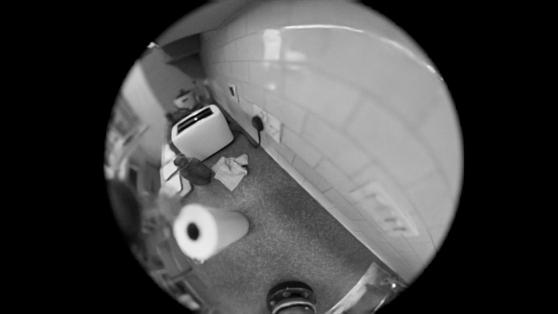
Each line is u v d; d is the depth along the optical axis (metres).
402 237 0.108
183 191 0.308
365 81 0.076
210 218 0.126
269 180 0.404
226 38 0.154
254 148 0.485
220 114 0.349
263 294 0.156
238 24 0.096
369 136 0.114
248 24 0.091
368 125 0.107
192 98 0.642
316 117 0.169
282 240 0.286
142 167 0.719
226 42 0.169
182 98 0.551
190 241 0.096
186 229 0.107
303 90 0.151
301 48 0.095
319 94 0.135
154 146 0.930
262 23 0.081
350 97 0.104
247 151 0.472
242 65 0.210
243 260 0.230
